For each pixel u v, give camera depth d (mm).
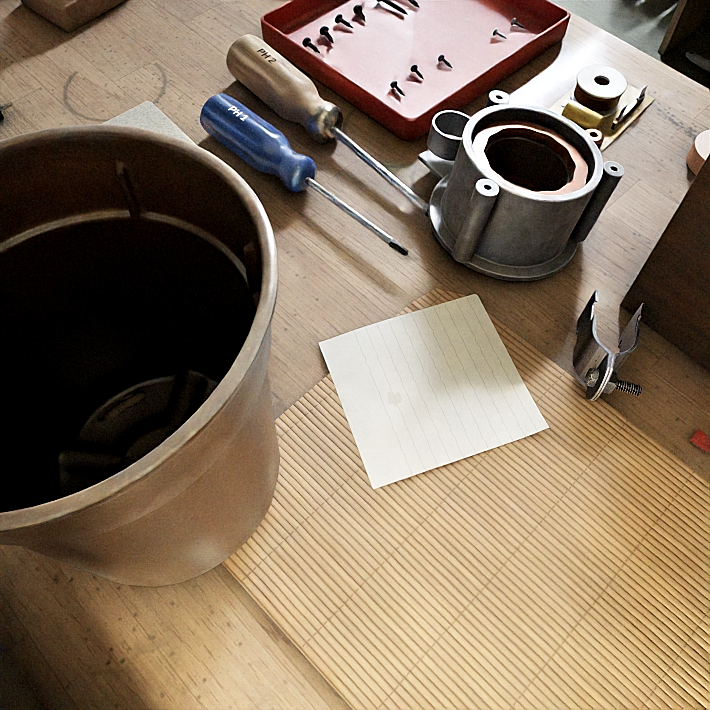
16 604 315
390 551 326
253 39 484
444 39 531
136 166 263
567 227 386
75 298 312
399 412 363
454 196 396
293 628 307
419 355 381
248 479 275
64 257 293
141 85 506
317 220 438
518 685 295
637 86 509
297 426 359
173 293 319
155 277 312
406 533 330
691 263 343
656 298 377
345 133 480
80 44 533
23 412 318
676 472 346
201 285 305
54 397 336
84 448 349
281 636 309
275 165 436
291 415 362
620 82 480
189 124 484
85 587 320
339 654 302
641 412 368
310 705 295
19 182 263
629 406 370
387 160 466
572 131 397
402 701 292
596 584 318
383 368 377
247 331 299
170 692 297
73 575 323
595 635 306
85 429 359
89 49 529
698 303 356
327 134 462
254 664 303
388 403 365
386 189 452
